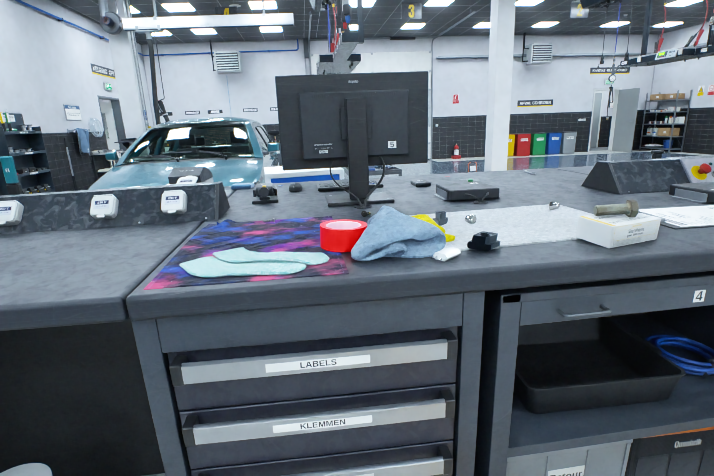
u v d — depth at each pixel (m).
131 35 8.064
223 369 0.780
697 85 12.708
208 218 1.345
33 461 1.541
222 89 12.967
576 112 14.393
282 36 12.301
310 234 1.109
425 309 0.825
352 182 1.502
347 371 0.858
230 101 13.091
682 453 1.230
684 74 13.124
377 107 1.473
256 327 0.796
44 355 1.429
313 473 0.878
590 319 1.411
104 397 1.499
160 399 0.816
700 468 1.254
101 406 1.507
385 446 0.922
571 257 0.843
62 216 1.317
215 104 13.066
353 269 0.831
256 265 0.852
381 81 1.475
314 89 1.458
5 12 6.567
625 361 1.280
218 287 0.767
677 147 13.606
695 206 1.228
